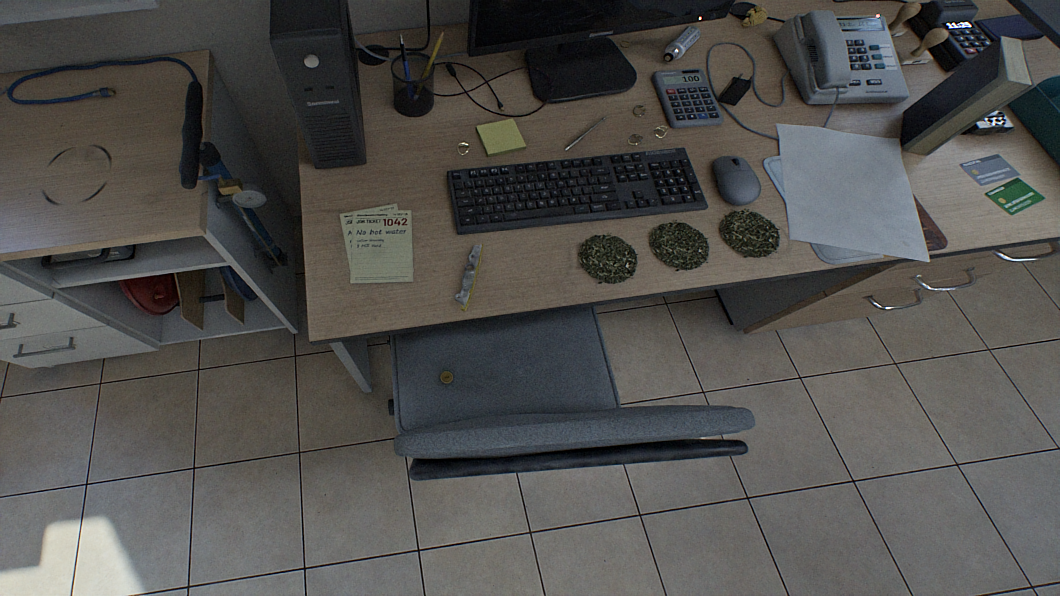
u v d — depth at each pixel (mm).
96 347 1358
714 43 1041
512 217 835
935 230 823
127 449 1404
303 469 1368
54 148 954
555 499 1319
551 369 1013
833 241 818
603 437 555
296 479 1357
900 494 1305
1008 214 836
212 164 881
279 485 1351
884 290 1180
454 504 1320
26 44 1007
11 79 1043
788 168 887
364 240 839
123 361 1522
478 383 1005
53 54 1037
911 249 808
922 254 803
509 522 1297
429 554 1269
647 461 563
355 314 782
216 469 1374
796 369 1462
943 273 1107
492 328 1069
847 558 1243
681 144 921
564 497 1321
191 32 1035
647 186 861
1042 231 820
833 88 934
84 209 887
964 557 1237
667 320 1540
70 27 987
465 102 982
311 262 826
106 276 1035
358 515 1313
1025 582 1211
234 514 1322
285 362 1508
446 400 997
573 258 818
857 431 1378
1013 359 1459
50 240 859
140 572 1266
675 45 993
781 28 1011
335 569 1259
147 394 1474
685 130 936
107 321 1225
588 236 836
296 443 1400
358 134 830
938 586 1211
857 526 1274
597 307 1565
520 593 1226
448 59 1039
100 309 1187
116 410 1454
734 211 843
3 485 1368
